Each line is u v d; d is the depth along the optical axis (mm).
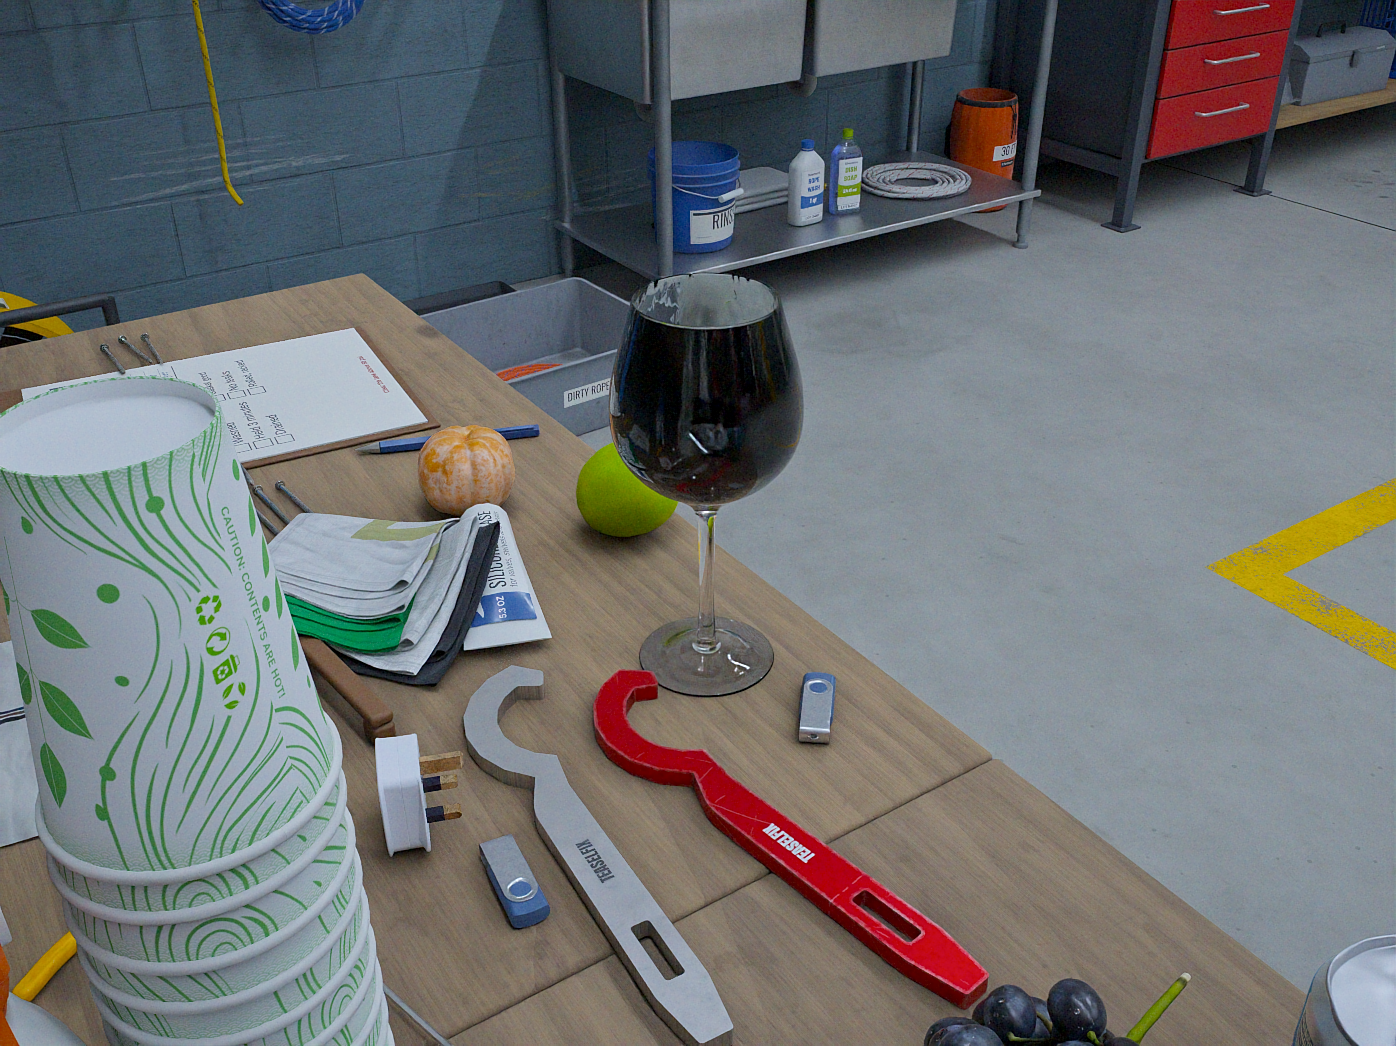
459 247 3700
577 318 3393
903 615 2404
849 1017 570
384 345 1194
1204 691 2212
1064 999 491
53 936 609
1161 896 628
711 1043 550
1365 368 3328
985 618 2395
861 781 698
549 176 3763
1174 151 4207
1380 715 2158
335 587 825
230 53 3149
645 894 617
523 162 3699
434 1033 553
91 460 306
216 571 314
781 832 651
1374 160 4928
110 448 311
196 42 3097
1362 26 4973
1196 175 4770
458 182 3615
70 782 325
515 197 3731
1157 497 2771
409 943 605
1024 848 656
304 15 3073
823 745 722
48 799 336
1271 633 2354
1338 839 1917
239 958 352
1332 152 5025
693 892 631
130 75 3048
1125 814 1962
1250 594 2460
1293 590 2470
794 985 584
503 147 3646
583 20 3311
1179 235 4205
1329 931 1770
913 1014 571
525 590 819
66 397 329
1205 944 604
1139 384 3249
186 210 3245
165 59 3075
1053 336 3507
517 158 3684
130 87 3059
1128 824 1944
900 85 4344
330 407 1074
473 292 3740
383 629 797
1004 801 684
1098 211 4416
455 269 3722
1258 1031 563
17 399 1091
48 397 326
